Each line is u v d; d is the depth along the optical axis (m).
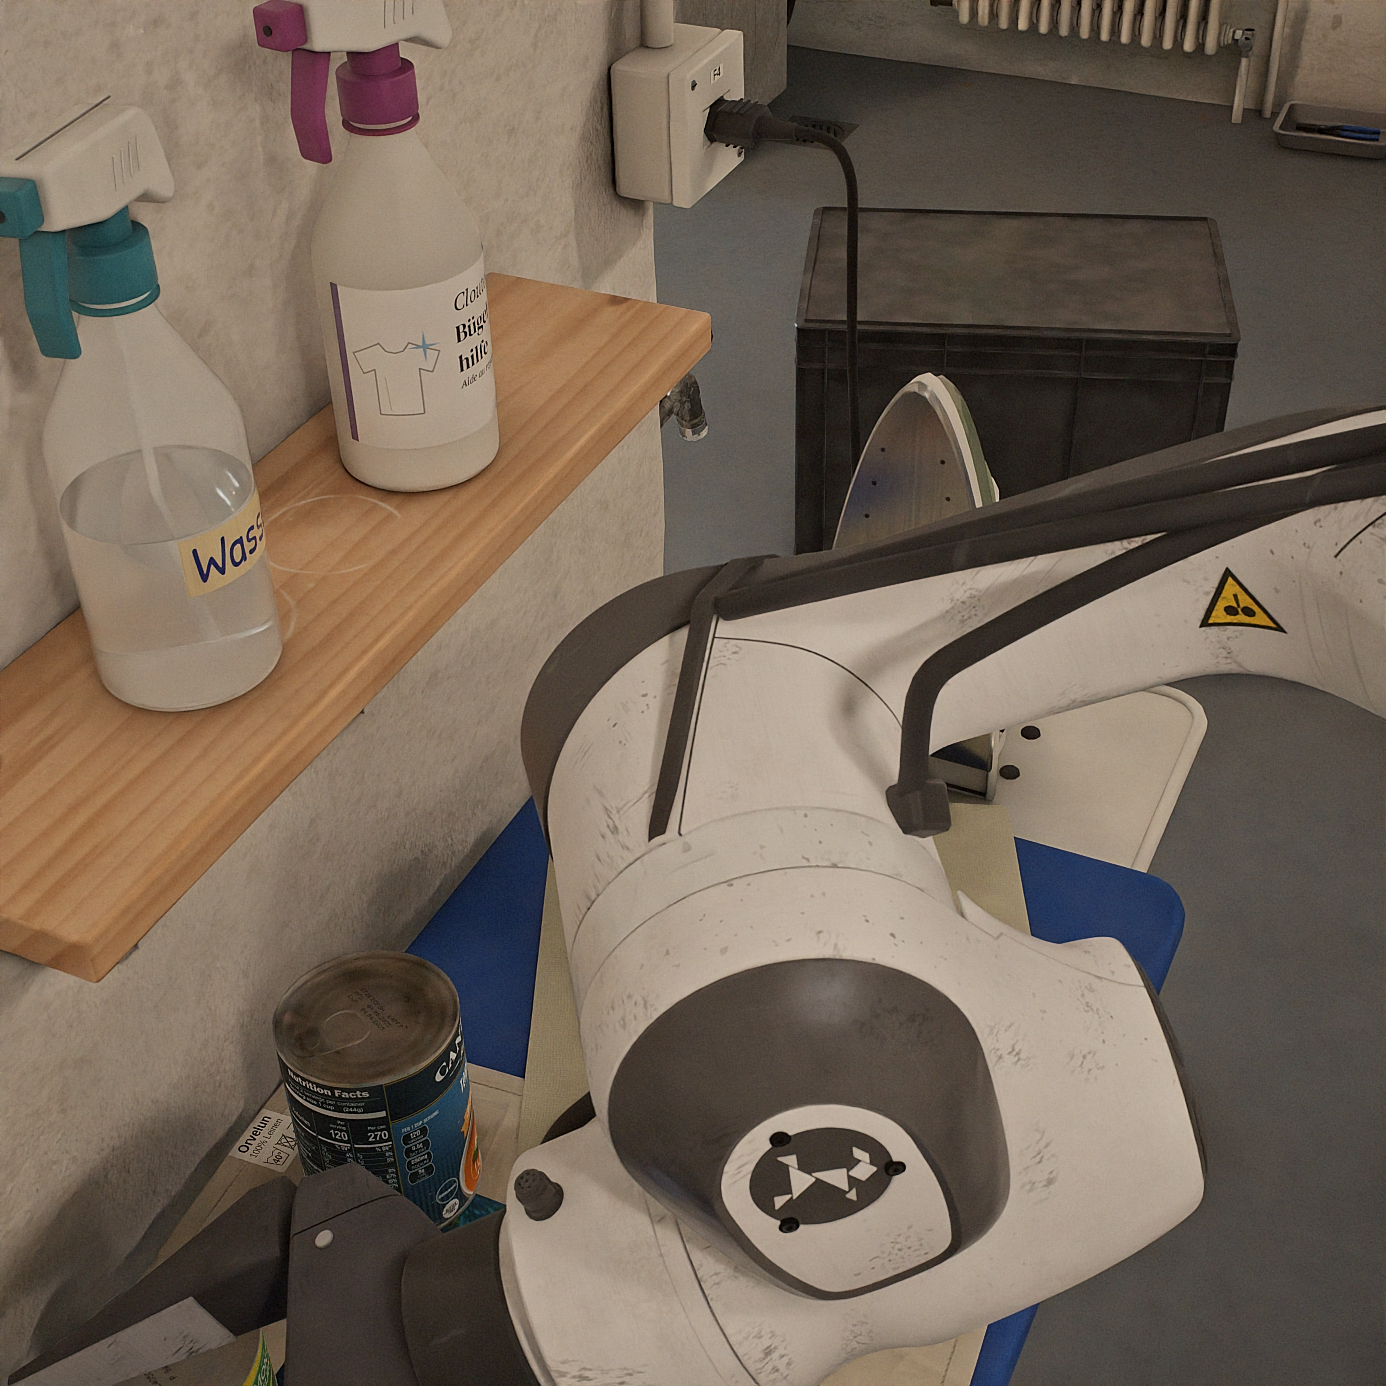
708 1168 0.436
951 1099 0.441
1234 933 2.379
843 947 0.432
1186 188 4.106
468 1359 0.529
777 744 0.479
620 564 1.400
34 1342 0.973
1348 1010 2.276
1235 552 0.487
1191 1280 1.992
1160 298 2.779
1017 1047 0.463
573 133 1.183
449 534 0.893
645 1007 0.438
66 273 0.674
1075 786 1.284
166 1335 0.614
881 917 0.442
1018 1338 0.932
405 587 0.860
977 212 3.014
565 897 0.493
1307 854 2.487
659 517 1.444
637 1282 0.508
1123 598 0.505
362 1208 0.590
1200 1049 2.235
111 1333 0.613
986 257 2.896
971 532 0.468
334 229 0.857
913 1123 0.434
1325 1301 1.968
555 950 1.134
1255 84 4.417
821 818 0.461
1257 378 3.460
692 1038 0.430
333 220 0.857
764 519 3.136
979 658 0.451
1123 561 0.446
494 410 0.927
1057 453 2.822
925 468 1.132
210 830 0.744
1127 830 1.249
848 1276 0.468
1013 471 2.848
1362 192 4.069
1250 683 2.768
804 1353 0.513
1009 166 4.218
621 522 1.382
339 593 0.858
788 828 0.457
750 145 1.210
